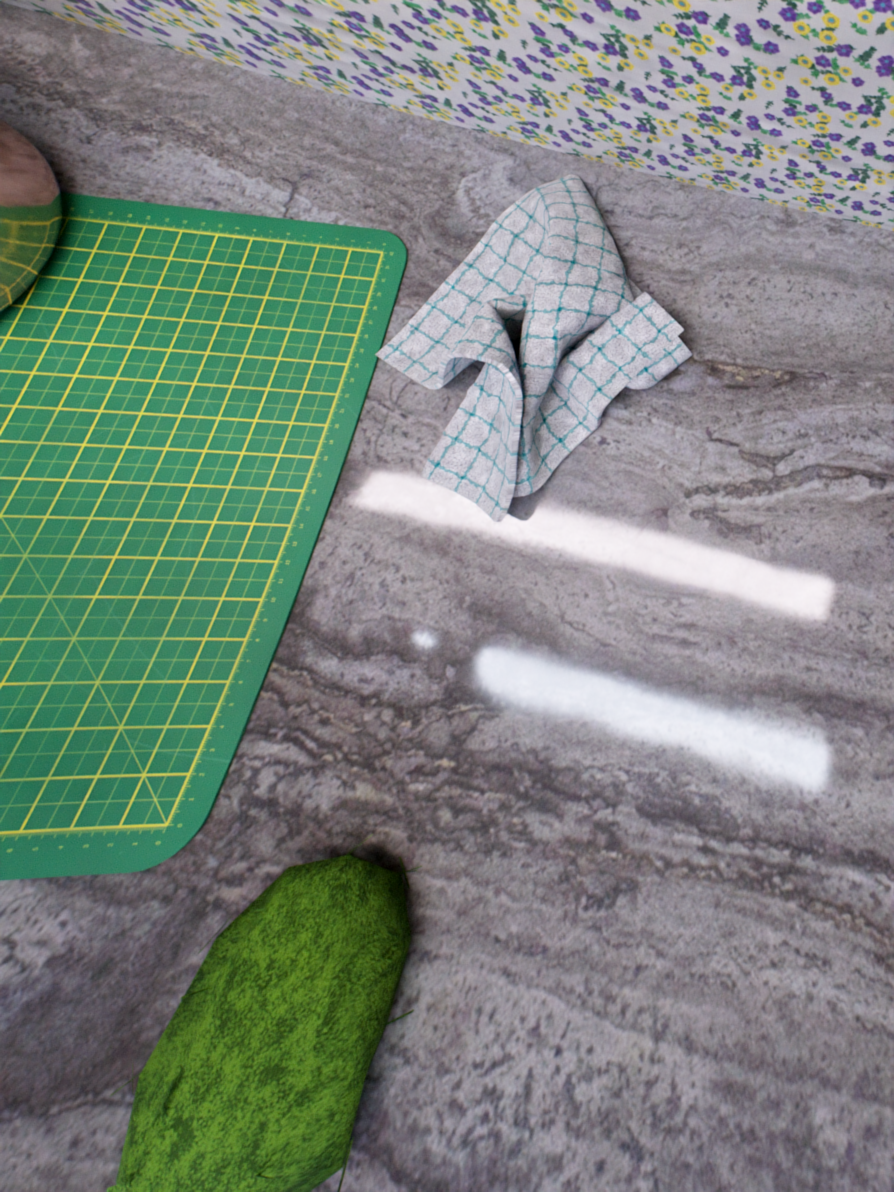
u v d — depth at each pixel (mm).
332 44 554
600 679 502
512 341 561
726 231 602
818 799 482
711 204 609
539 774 487
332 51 565
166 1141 403
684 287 587
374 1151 444
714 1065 449
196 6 561
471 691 501
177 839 481
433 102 599
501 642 509
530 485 520
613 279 550
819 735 492
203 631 512
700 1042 452
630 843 476
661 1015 455
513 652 508
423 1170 442
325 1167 418
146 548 528
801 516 533
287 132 626
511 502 537
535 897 470
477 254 590
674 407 557
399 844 479
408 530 531
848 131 472
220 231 596
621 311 539
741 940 463
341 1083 417
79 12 630
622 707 497
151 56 643
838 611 514
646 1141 442
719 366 567
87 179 611
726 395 560
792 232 602
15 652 512
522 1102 447
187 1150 400
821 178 544
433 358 563
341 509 536
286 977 421
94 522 533
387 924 446
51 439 550
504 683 502
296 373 563
